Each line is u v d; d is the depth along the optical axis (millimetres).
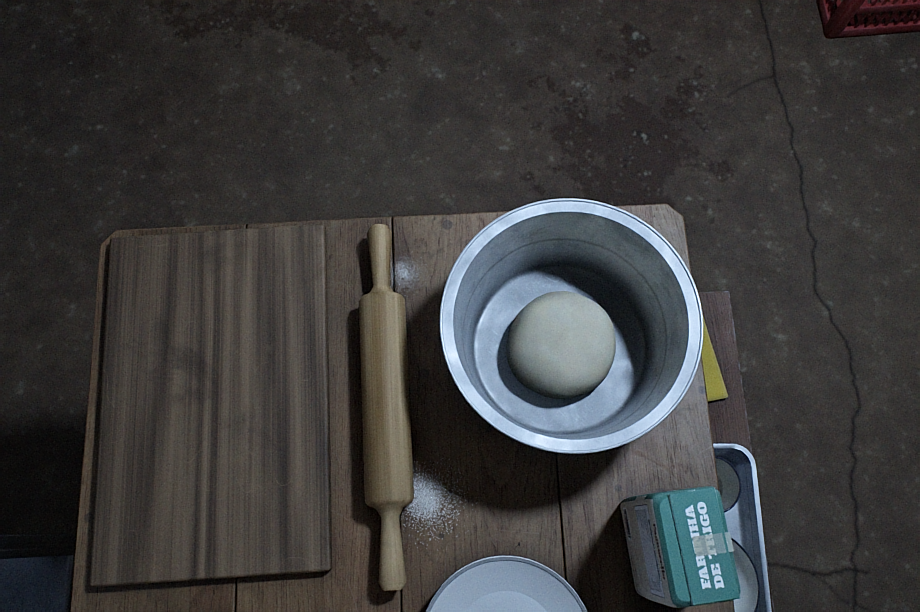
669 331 925
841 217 1874
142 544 930
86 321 1834
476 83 1983
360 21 2035
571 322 946
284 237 1029
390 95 1978
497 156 1929
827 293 1825
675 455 967
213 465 953
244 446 958
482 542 944
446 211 1893
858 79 1970
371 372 947
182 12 2051
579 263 1017
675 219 1049
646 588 857
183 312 1004
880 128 1933
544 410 983
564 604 895
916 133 1928
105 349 993
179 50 2021
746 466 1250
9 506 1726
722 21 2019
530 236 949
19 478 1742
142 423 968
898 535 1681
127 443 962
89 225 1897
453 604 899
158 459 956
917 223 1867
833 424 1745
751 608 1176
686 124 1944
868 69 1977
